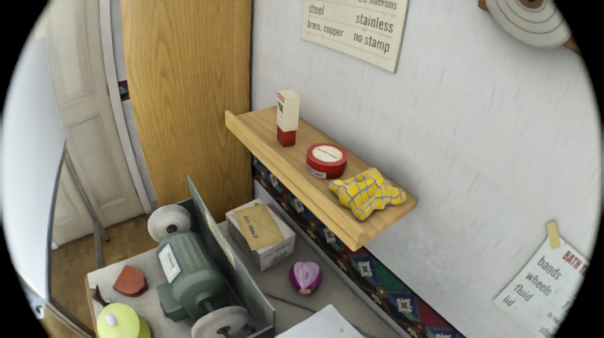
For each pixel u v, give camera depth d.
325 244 0.620
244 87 0.659
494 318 0.280
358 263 0.535
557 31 0.117
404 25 0.291
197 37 0.513
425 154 0.335
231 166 0.769
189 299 0.388
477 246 0.296
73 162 1.256
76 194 1.354
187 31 0.491
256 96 0.672
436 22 0.254
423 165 0.343
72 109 1.113
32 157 0.605
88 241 1.497
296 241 0.688
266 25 0.535
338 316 0.249
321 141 0.471
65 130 1.132
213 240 0.525
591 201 0.148
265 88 0.623
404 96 0.333
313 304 0.544
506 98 0.218
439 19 0.249
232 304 0.510
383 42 0.324
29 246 0.440
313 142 0.466
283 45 0.511
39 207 0.589
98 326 0.345
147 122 0.545
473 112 0.259
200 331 0.330
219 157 0.727
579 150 0.155
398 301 0.461
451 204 0.320
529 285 0.225
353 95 0.409
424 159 0.339
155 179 0.632
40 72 0.718
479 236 0.291
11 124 0.451
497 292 0.274
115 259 1.440
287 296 0.556
